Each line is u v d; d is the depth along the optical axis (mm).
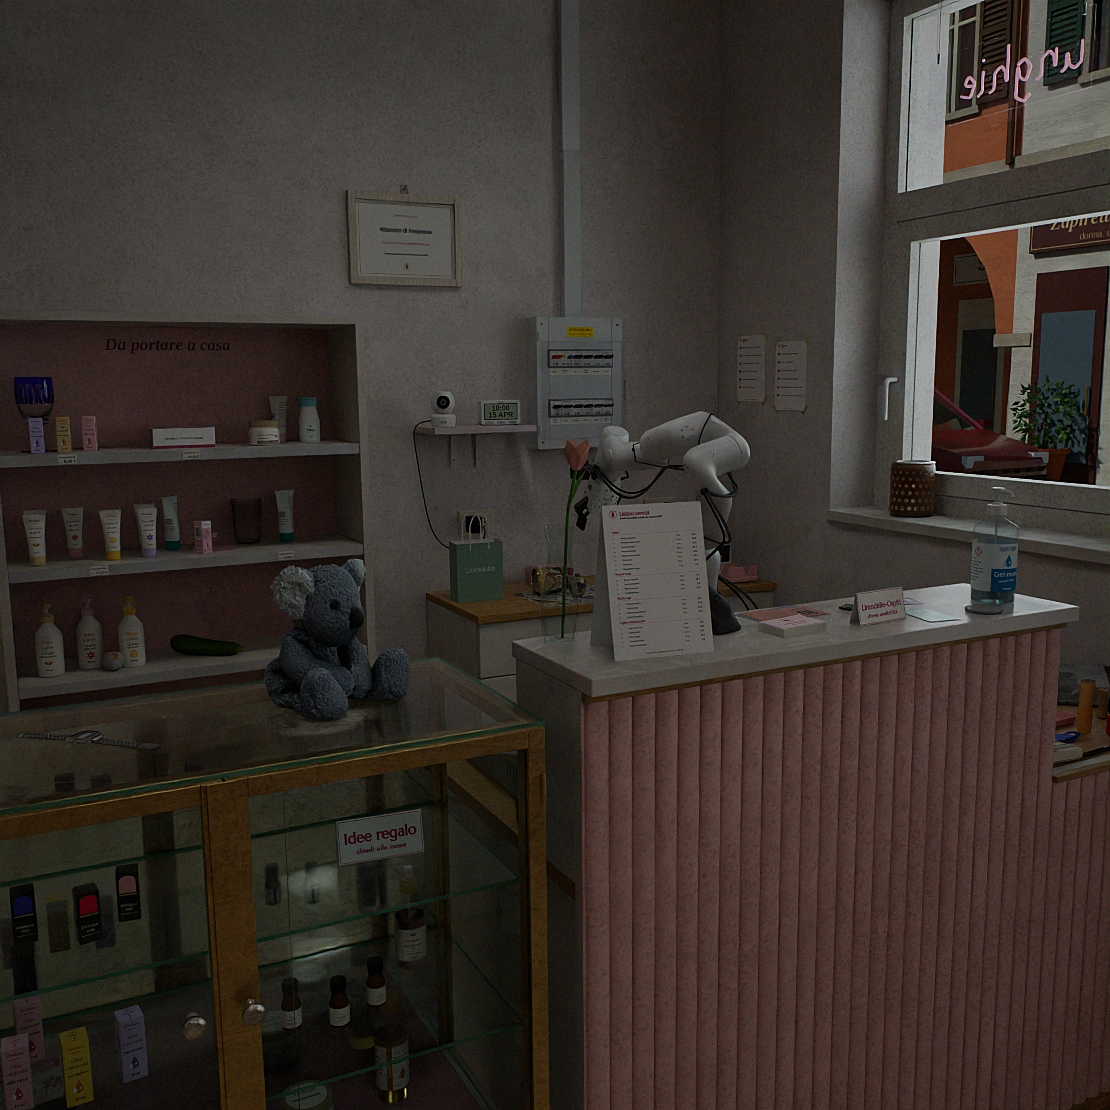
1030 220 2765
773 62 3340
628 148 3452
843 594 3253
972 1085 1863
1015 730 1795
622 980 1498
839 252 3164
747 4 3428
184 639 2895
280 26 2935
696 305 3643
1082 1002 1977
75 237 2781
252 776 1240
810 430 3325
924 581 2960
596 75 3369
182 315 2659
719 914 1570
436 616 3276
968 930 1809
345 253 3095
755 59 3415
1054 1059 1959
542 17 3265
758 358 3520
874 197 3195
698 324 3656
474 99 3204
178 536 2885
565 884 1506
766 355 3484
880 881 1699
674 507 1522
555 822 1519
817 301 3251
